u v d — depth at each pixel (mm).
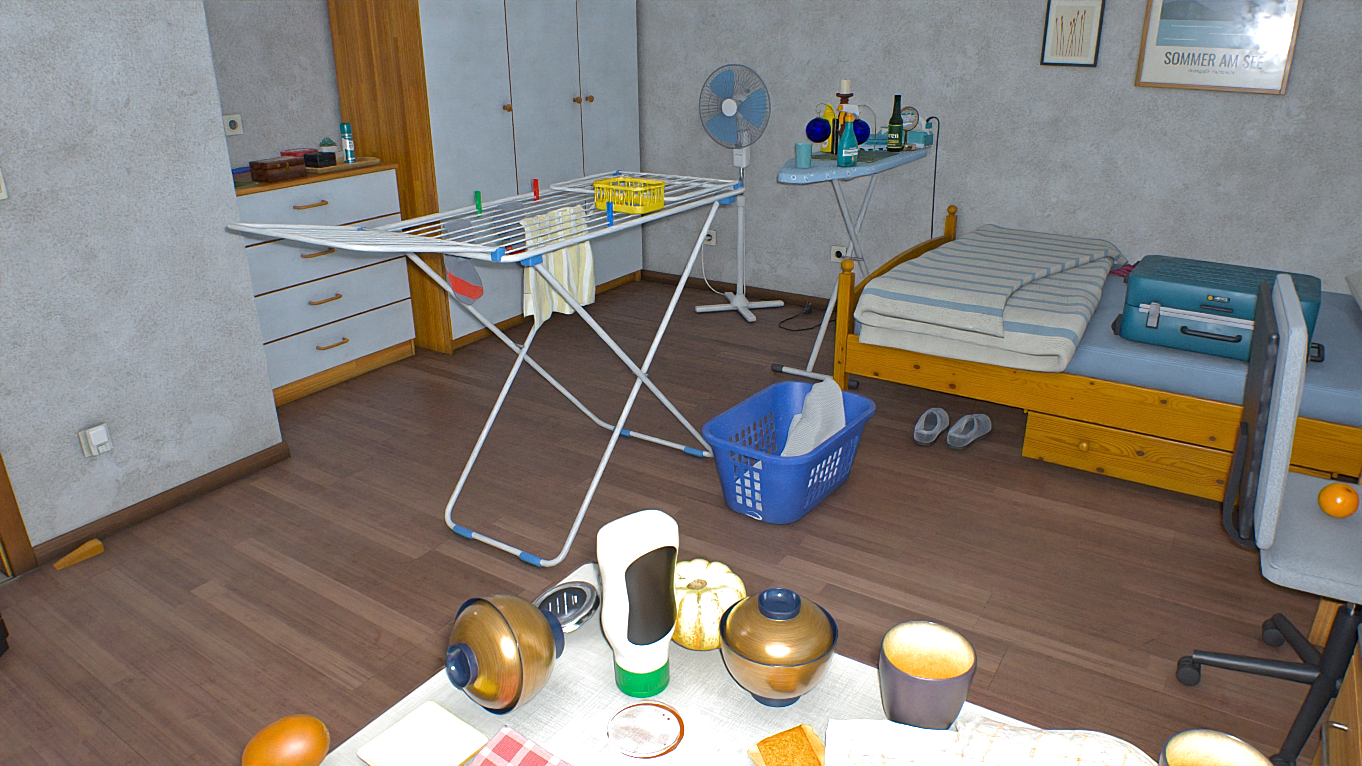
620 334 4229
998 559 2394
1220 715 1815
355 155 3925
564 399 3491
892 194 4167
